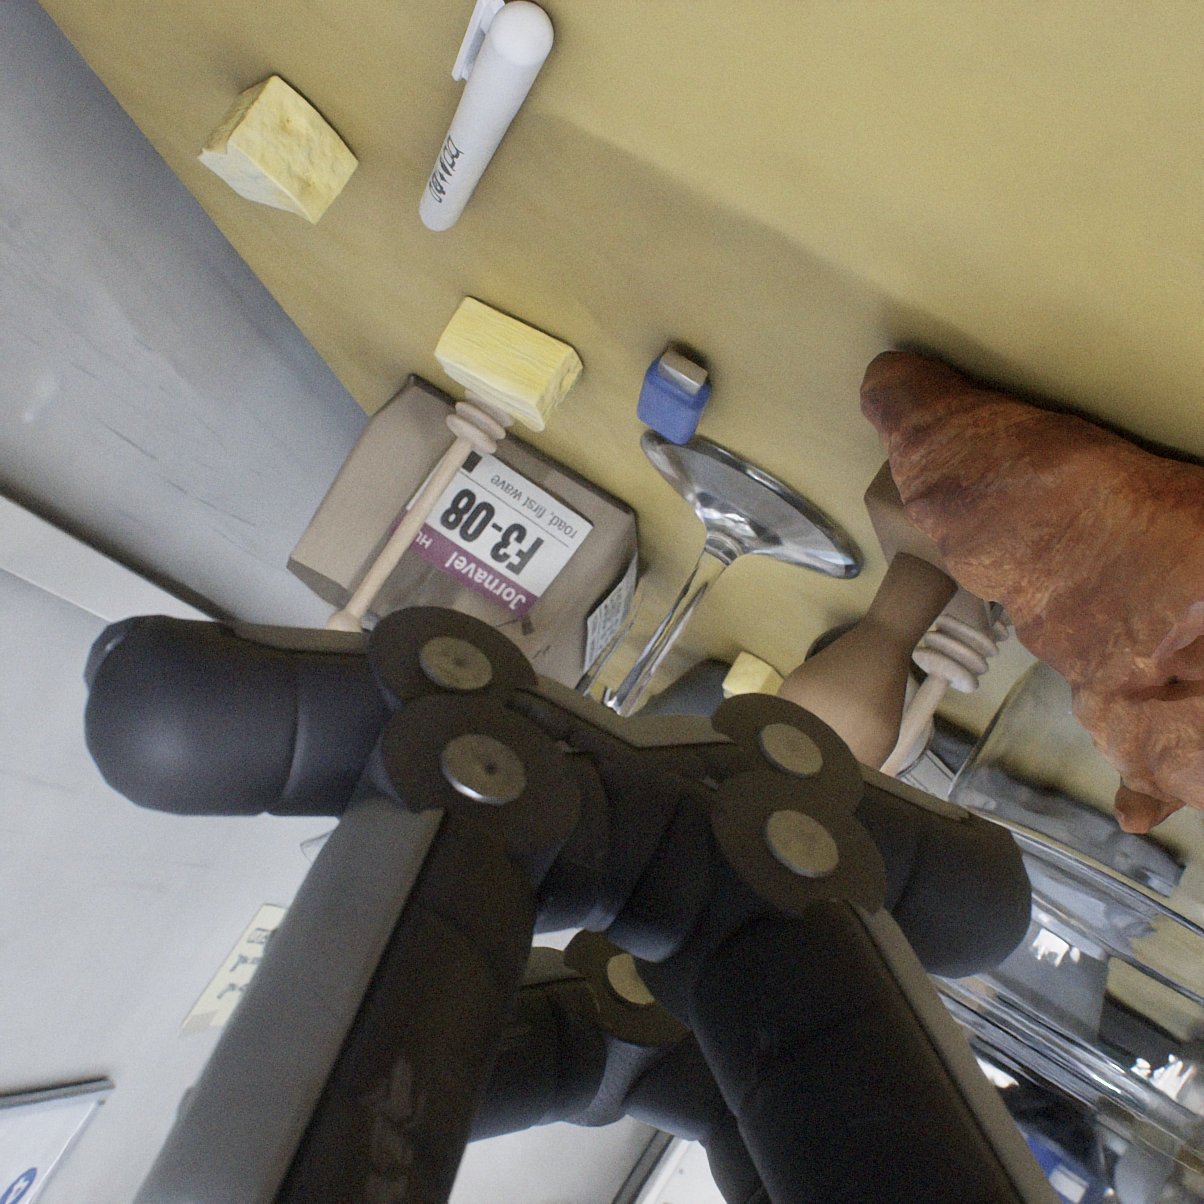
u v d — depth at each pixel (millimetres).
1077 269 239
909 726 420
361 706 126
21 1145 953
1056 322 259
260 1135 91
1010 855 146
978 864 143
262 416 747
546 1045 153
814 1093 117
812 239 286
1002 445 276
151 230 594
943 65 211
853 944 124
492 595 592
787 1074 119
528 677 136
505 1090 151
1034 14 190
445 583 596
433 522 597
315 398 785
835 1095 116
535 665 602
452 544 595
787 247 296
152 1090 1137
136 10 403
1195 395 253
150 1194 89
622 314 393
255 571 830
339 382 799
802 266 300
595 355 442
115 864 872
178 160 528
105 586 672
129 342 621
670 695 824
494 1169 2038
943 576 369
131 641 123
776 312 330
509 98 283
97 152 544
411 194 407
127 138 554
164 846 919
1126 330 247
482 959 109
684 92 263
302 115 385
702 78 255
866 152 245
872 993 121
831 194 265
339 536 605
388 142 379
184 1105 98
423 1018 102
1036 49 196
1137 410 271
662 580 719
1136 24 180
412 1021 101
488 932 111
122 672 121
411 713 125
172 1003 1075
